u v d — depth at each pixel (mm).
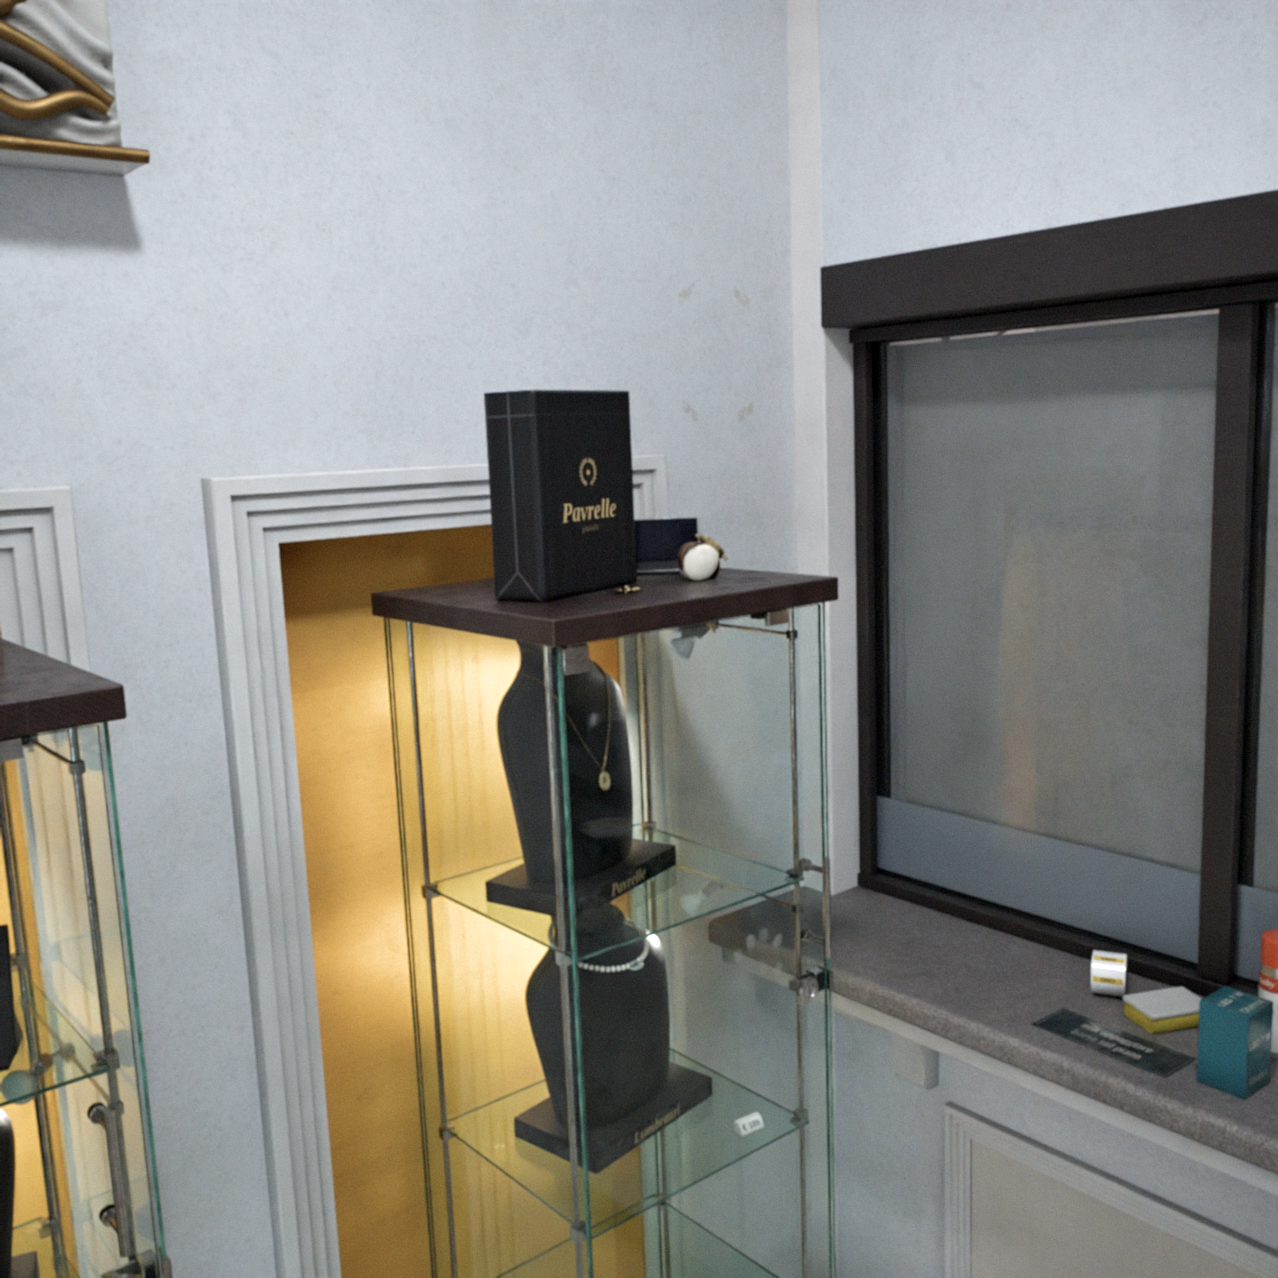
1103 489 1922
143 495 1512
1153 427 1849
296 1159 1697
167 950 1586
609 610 1380
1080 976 1907
